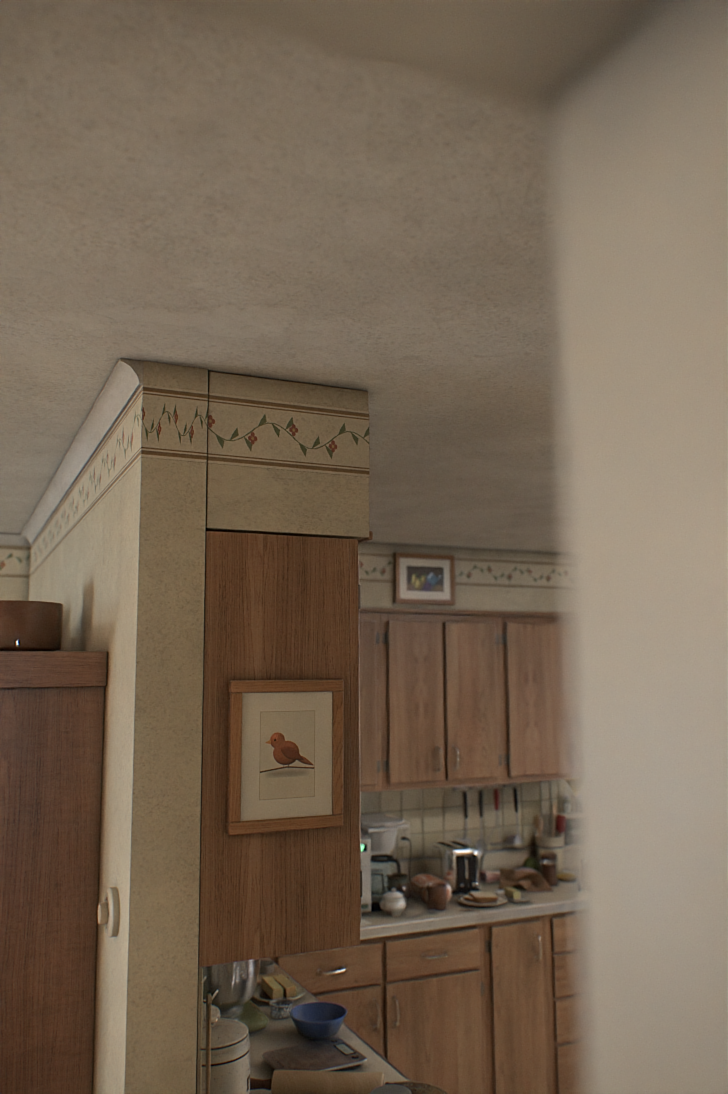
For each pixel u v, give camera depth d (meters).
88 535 2.256
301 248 1.253
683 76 0.214
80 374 1.773
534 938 3.846
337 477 1.832
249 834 1.672
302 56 0.863
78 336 1.573
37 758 1.834
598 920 0.227
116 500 1.900
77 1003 1.808
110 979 1.694
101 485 2.096
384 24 0.228
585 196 0.246
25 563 3.796
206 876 1.631
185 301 1.429
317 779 1.722
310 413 1.824
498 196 1.119
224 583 1.711
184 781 1.633
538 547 4.288
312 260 1.289
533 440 2.302
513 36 0.232
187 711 1.651
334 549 1.810
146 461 1.677
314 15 0.225
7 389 1.863
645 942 0.211
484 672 4.248
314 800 1.715
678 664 0.206
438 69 0.254
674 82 0.217
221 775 1.664
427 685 4.120
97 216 1.162
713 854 0.194
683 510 0.207
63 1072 1.783
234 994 2.497
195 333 1.563
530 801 4.623
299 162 1.042
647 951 0.211
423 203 1.135
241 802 1.659
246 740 1.676
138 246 1.244
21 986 1.772
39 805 1.825
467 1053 3.659
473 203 1.135
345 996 3.485
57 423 2.118
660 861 0.208
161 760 1.622
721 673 0.195
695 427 0.205
